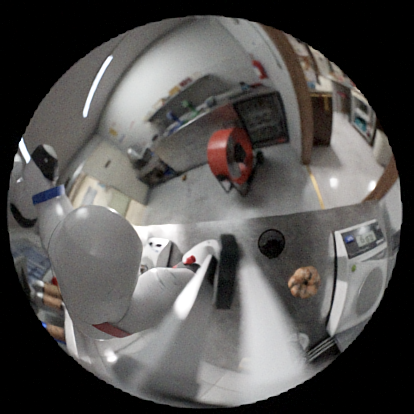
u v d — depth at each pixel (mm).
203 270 71
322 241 189
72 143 844
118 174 2288
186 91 1134
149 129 1864
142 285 154
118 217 89
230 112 1081
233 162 1231
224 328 231
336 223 171
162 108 1428
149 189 3106
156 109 1319
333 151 728
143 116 1536
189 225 487
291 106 586
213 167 1092
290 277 211
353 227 113
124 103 1137
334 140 705
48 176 69
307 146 772
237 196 1455
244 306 242
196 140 1599
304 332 95
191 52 418
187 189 2134
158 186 3013
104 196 3659
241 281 284
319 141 834
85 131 1055
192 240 446
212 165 1081
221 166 1014
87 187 2976
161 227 603
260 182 1329
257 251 295
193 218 1751
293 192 1030
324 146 836
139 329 88
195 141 1619
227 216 1429
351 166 510
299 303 160
